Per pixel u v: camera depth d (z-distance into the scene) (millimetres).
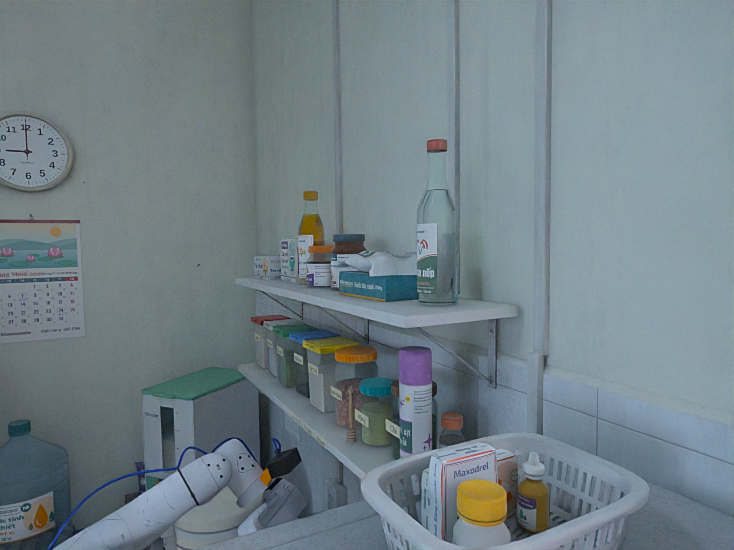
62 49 1852
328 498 1482
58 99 1854
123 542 855
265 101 2026
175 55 2038
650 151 627
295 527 506
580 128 717
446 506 426
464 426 959
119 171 1962
